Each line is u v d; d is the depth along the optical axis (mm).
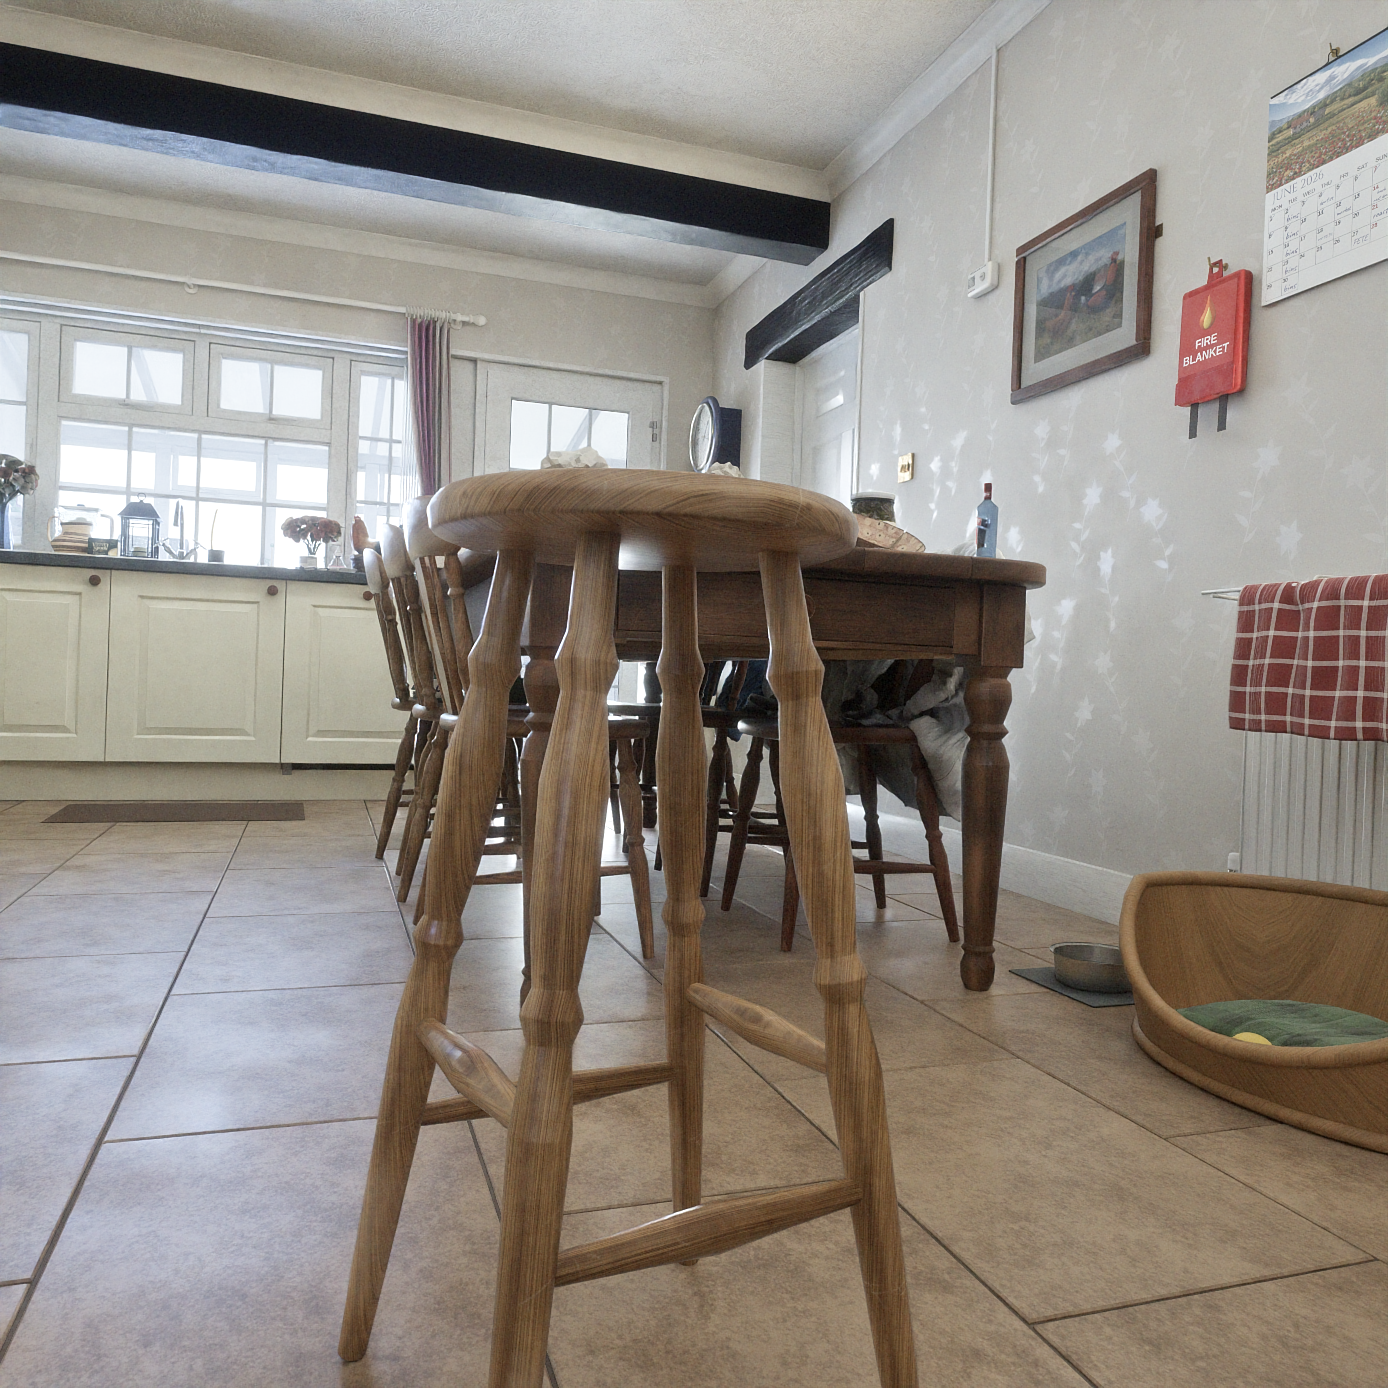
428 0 3139
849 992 748
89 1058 1468
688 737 903
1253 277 2255
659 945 2201
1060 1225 1103
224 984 1827
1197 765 2356
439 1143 1242
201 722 4184
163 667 4138
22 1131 1234
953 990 1949
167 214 4615
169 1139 1227
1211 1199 1172
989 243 3157
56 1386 805
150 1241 1010
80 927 2178
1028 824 2907
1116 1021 1799
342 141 3617
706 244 4201
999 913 2638
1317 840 1950
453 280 5018
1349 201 2035
